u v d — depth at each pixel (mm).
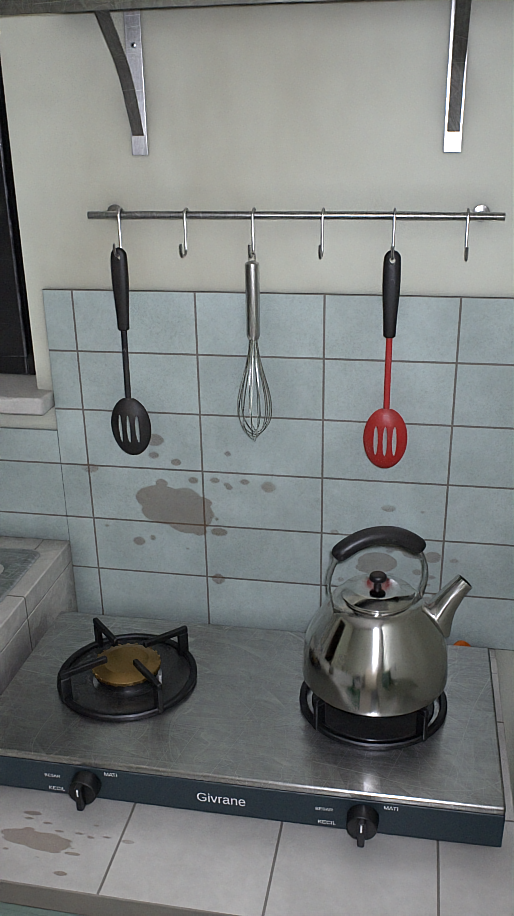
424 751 1131
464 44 1086
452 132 1191
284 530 1470
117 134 1279
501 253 1244
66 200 1331
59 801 1176
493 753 1124
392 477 1398
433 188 1228
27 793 1191
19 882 1053
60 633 1402
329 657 1129
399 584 1163
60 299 1386
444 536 1420
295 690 1255
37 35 1246
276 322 1336
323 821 1094
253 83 1219
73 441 1479
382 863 1070
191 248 1324
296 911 1008
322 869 1063
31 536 1569
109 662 1274
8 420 1495
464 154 1203
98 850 1097
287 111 1224
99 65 1247
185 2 1010
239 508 1470
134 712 1200
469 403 1329
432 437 1360
